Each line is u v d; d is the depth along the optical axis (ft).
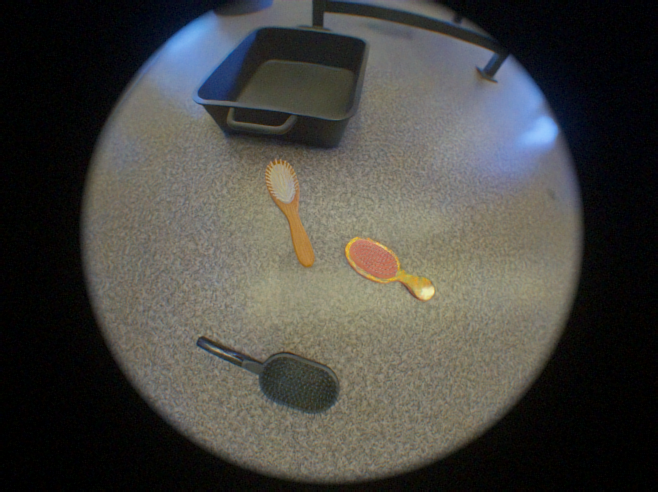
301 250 1.056
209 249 1.047
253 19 2.046
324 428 0.804
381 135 1.428
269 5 2.208
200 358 0.859
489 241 1.219
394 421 0.834
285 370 0.831
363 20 2.229
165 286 0.953
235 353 0.851
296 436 0.779
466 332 1.012
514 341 1.006
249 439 0.750
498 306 1.075
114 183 1.121
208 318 0.929
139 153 1.217
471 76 1.973
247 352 0.897
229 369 0.859
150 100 1.414
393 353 0.953
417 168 1.355
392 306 1.034
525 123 1.791
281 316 0.972
